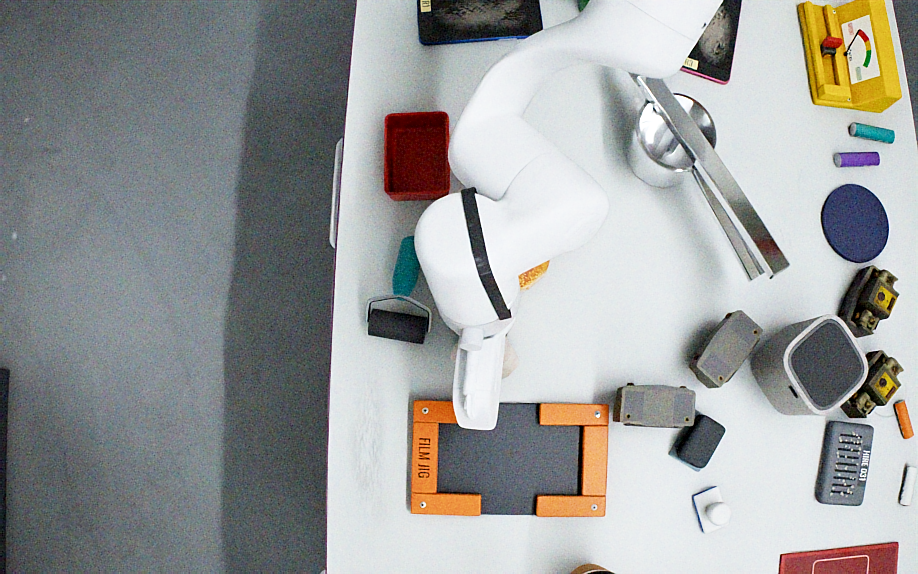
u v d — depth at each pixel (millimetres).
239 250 1687
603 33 502
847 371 716
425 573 789
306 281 1674
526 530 795
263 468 1611
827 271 834
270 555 1580
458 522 798
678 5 476
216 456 1616
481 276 554
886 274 787
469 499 783
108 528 1589
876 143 859
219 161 1721
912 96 1730
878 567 772
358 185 856
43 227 1705
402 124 851
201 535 1587
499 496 796
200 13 1786
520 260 571
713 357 761
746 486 798
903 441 800
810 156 856
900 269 833
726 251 839
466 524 797
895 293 769
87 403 1636
